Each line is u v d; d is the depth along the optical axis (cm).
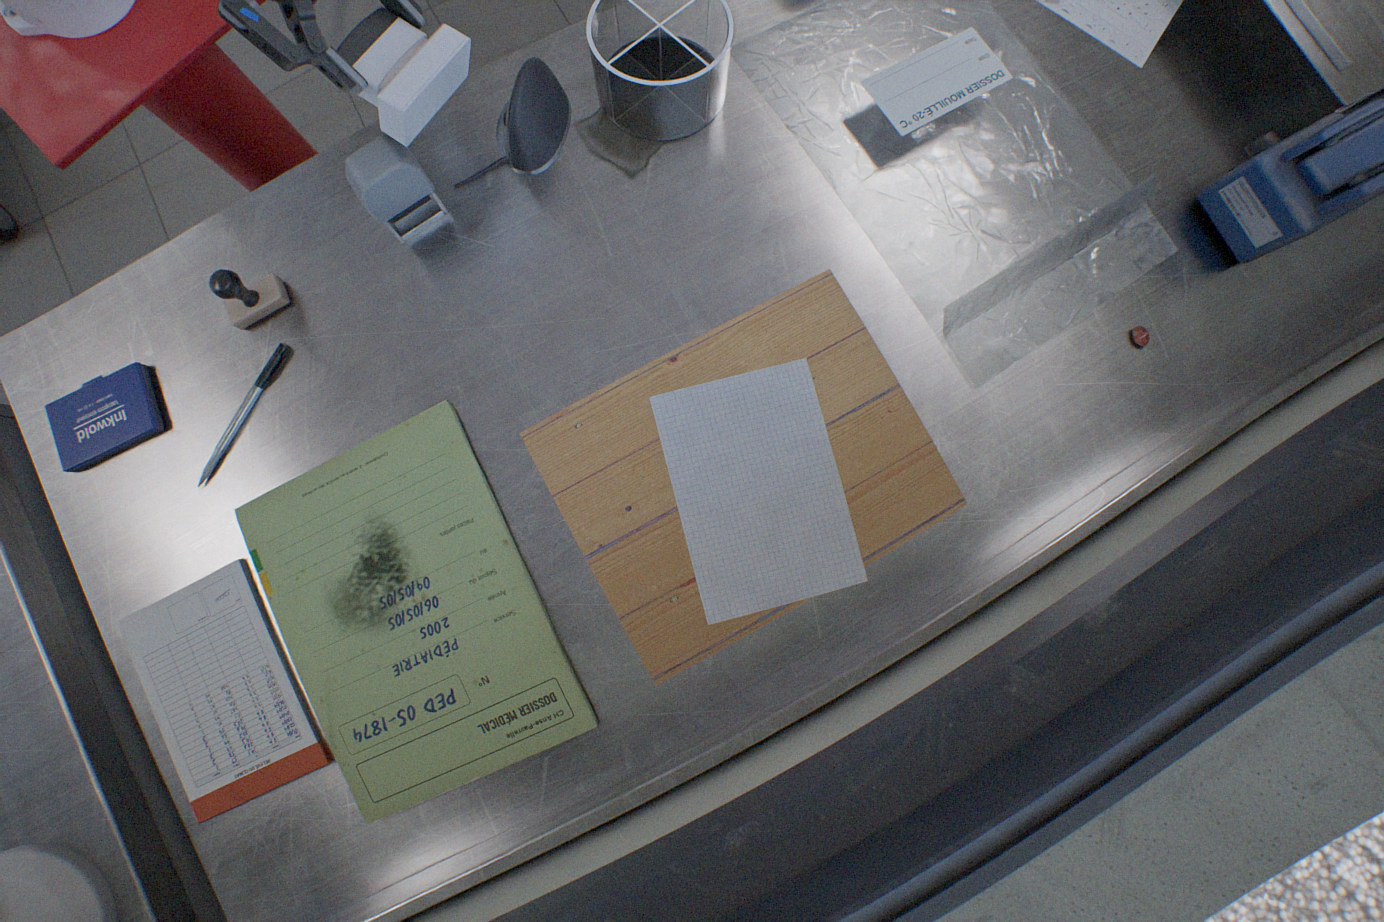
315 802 56.0
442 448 59.2
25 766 56.1
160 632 57.2
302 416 60.5
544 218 63.0
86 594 58.2
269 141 100.4
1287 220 55.6
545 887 45.7
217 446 59.2
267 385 60.9
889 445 60.3
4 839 55.3
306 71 163.6
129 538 59.0
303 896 54.8
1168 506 51.1
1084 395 61.1
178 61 70.8
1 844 55.3
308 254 62.6
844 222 63.1
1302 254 63.2
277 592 57.5
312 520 58.3
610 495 59.7
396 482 58.8
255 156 100.1
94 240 157.5
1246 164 56.6
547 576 58.8
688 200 63.3
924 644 55.1
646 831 47.4
